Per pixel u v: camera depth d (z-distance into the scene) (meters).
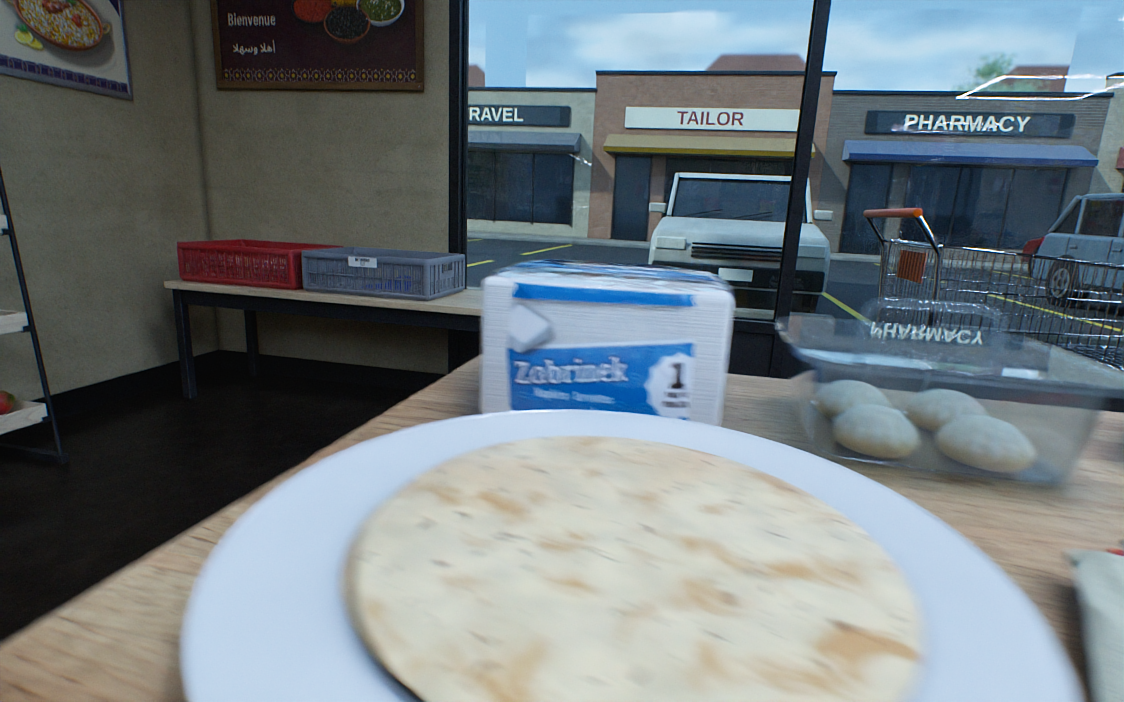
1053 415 0.479
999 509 0.311
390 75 2.791
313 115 2.920
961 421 0.370
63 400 2.520
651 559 0.201
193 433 2.416
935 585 0.204
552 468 0.260
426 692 0.146
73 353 2.546
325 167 2.964
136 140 2.732
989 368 1.938
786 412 0.452
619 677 0.153
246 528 0.212
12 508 1.792
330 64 2.841
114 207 2.661
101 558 1.573
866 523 0.245
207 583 0.181
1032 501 0.323
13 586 1.446
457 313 2.386
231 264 2.625
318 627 0.171
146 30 2.729
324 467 0.263
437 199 2.876
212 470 2.103
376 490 0.254
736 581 0.194
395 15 2.727
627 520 0.223
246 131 3.013
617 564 0.197
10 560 1.545
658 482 0.253
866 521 0.247
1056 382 2.496
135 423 2.489
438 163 2.838
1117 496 0.334
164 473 2.062
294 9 2.821
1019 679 0.160
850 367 2.657
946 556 0.219
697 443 0.321
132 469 2.080
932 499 0.319
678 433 0.331
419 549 0.200
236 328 3.274
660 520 0.225
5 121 2.221
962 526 0.292
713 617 0.177
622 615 0.174
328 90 2.877
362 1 2.746
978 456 0.350
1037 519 0.303
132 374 2.821
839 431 0.379
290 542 0.209
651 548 0.207
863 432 0.364
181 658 0.184
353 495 0.247
